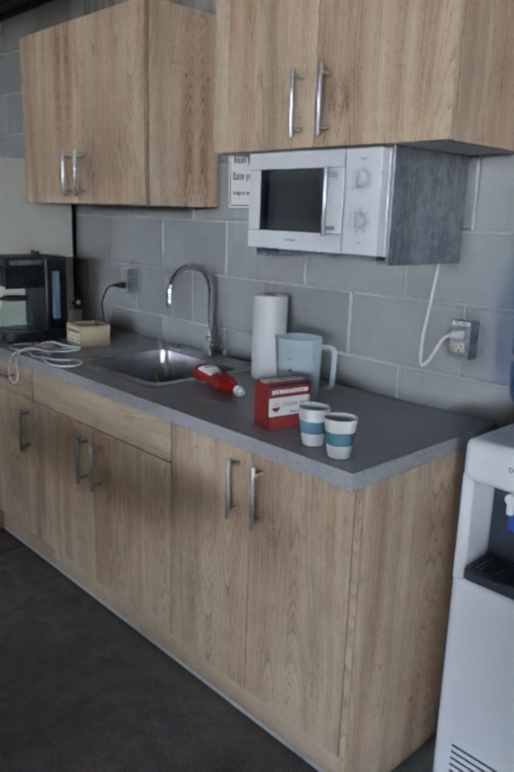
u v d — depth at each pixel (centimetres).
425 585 183.5
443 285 200.4
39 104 286.7
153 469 216.5
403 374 214.6
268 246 196.9
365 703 173.9
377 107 165.6
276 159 190.2
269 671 188.7
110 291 328.8
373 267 217.2
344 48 170.1
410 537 173.7
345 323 228.4
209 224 270.7
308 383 184.4
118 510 235.4
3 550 305.2
